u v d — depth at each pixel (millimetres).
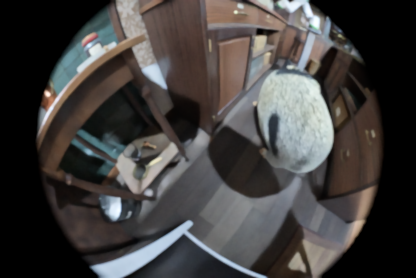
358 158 284
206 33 279
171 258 308
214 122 767
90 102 149
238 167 735
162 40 380
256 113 967
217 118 772
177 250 332
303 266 283
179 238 361
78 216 225
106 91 172
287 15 900
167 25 291
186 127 929
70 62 134
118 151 660
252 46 573
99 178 574
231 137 855
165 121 396
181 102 772
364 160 223
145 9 211
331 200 403
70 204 221
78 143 362
